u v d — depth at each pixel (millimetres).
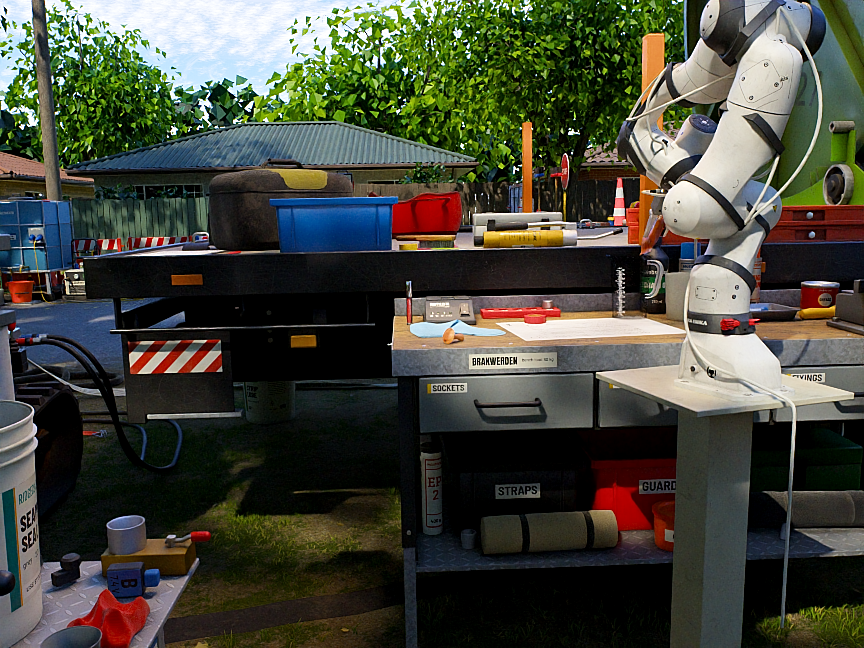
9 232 10118
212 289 2262
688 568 1542
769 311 2024
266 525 2768
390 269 2271
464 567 1838
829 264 2316
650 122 1700
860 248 2312
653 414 1776
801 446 2102
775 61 1283
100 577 1463
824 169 3124
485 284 2288
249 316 3054
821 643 1937
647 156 1700
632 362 1761
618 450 2265
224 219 2651
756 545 1910
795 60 1285
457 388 1750
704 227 1382
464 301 2130
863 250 2313
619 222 10745
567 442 2120
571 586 2262
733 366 1375
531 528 1866
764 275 2314
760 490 2094
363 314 3069
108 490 3116
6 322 1404
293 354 3088
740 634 1547
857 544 1901
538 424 1770
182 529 2740
